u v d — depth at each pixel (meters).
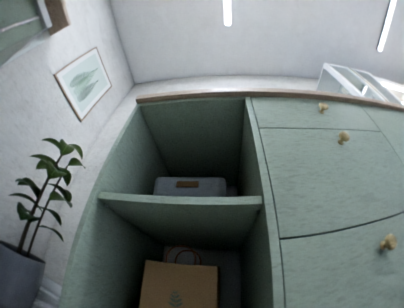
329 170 0.338
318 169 0.344
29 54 0.592
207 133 0.676
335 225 0.257
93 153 1.294
